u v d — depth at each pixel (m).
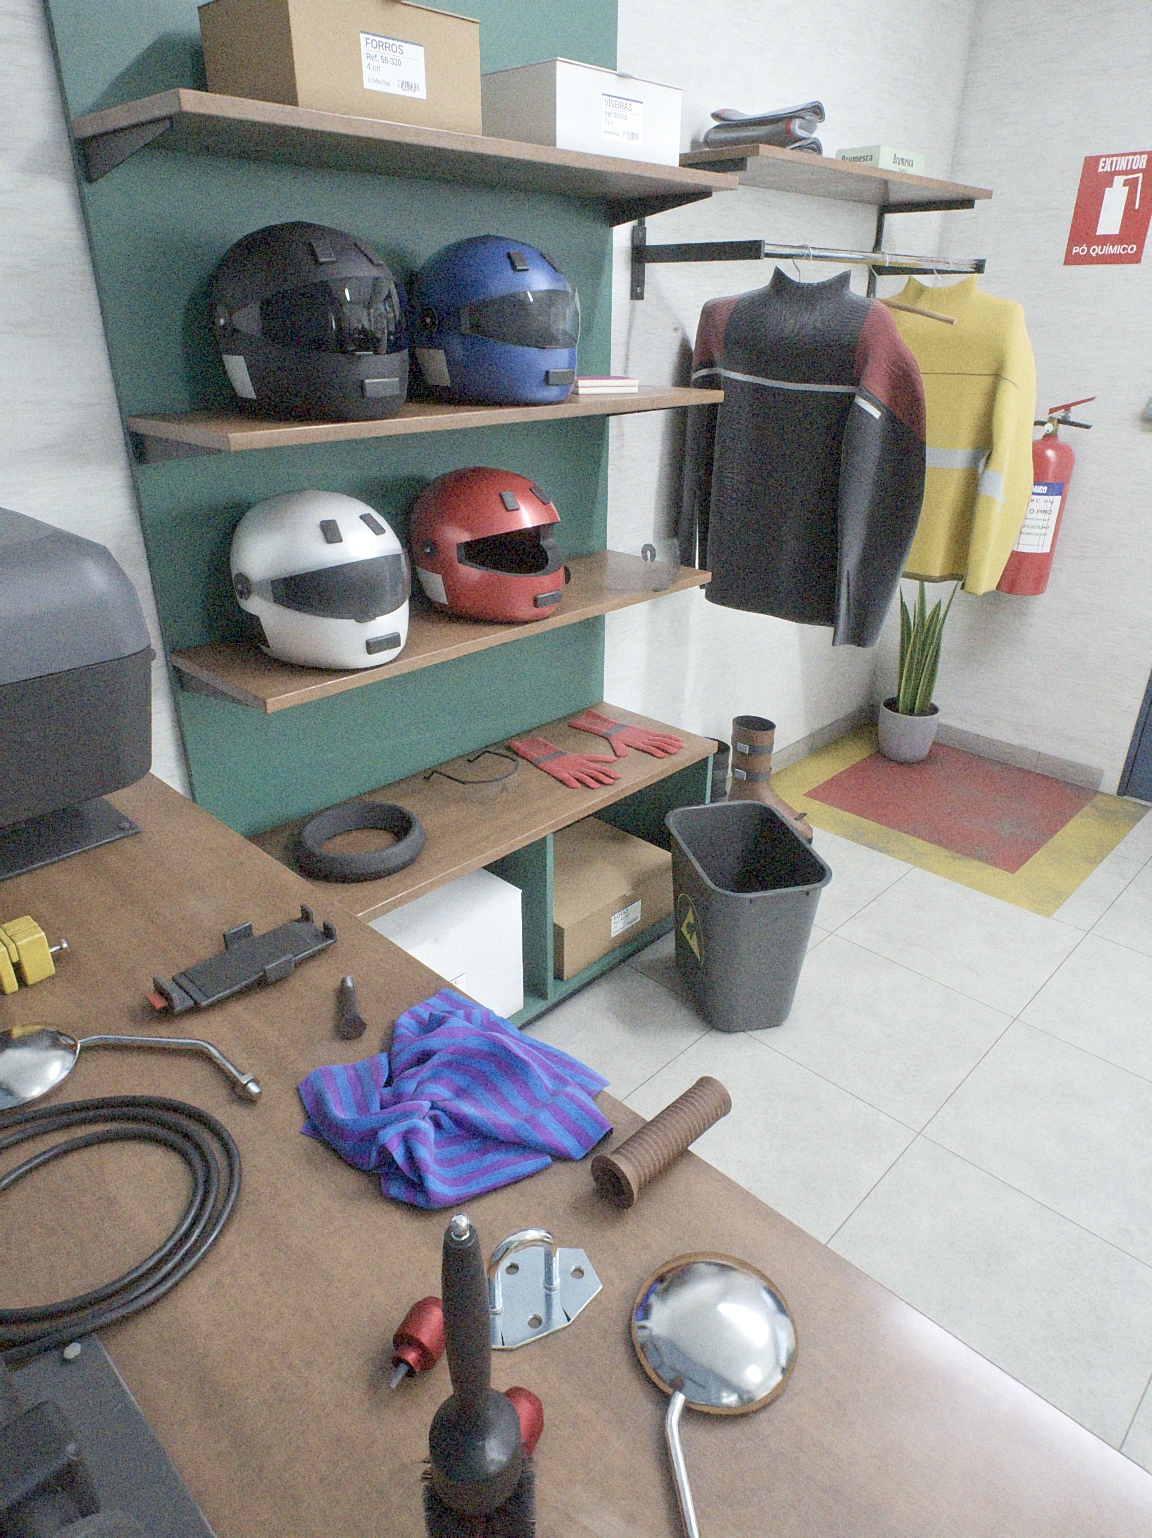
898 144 2.602
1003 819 2.895
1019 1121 1.819
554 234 1.847
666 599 2.484
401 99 1.276
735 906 1.853
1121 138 2.525
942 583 3.231
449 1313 0.387
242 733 1.694
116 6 1.237
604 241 1.941
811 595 2.163
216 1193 0.695
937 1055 1.978
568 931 2.034
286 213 1.472
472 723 2.092
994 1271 1.535
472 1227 0.381
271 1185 0.709
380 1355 0.594
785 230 2.371
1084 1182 1.692
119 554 1.469
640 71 1.899
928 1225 1.611
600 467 2.132
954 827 2.849
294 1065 0.821
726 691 2.827
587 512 2.147
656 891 2.239
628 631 2.412
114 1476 0.527
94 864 1.113
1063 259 2.700
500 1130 0.733
